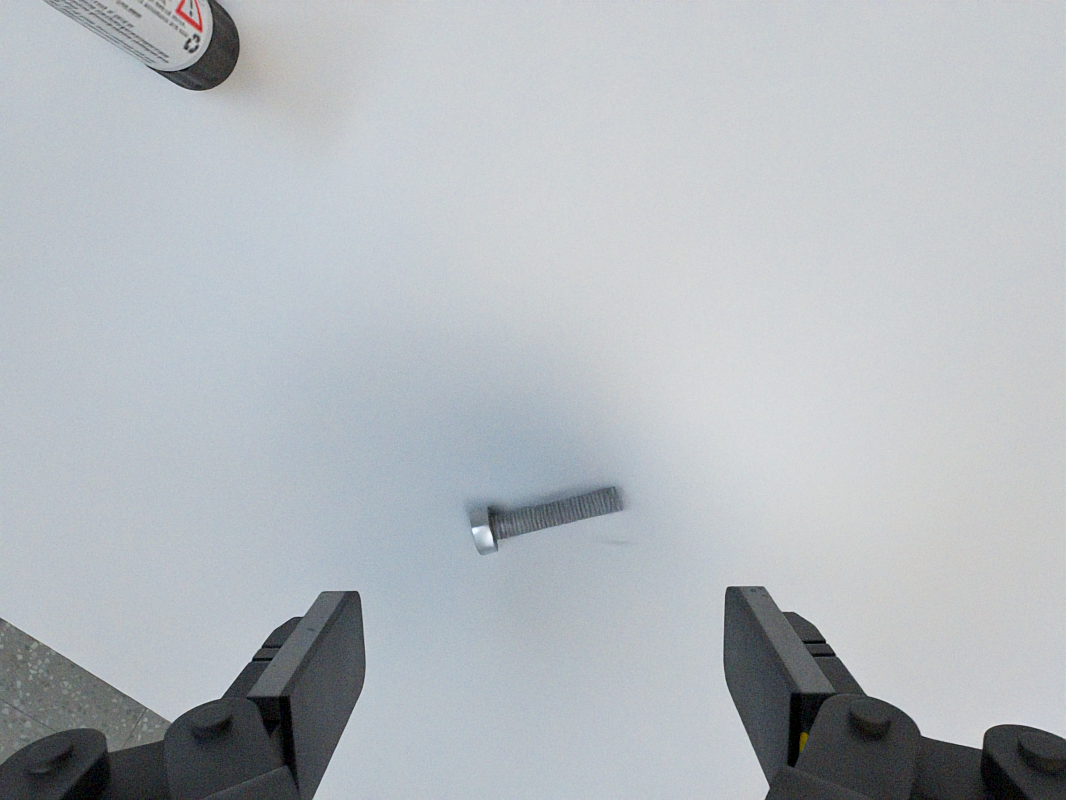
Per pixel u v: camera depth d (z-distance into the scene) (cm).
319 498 21.0
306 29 19.3
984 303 19.5
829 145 19.1
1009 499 20.1
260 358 20.6
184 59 17.7
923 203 19.2
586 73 19.1
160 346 20.6
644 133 19.2
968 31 18.6
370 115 19.5
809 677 10.2
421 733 21.9
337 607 12.7
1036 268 19.3
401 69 19.3
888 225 19.3
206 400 20.8
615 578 21.0
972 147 18.9
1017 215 19.1
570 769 21.9
